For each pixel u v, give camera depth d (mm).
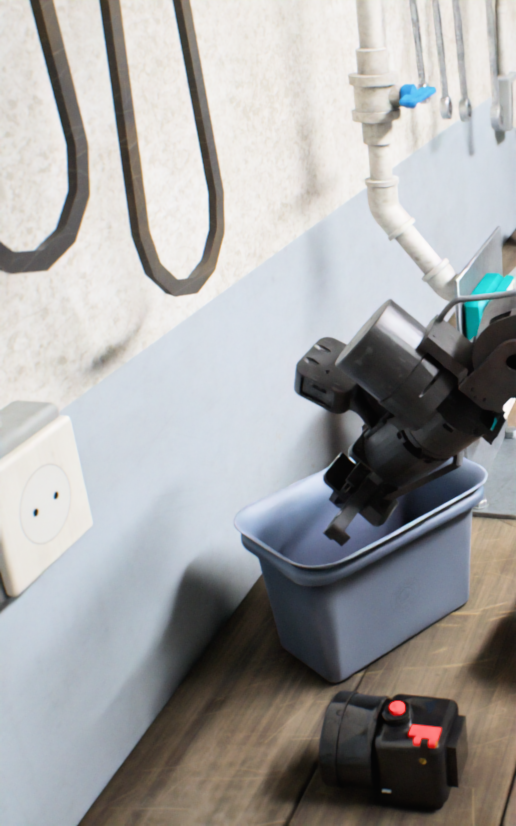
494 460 1266
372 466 802
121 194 797
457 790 799
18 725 712
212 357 952
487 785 803
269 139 1043
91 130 756
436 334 732
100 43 761
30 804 730
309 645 910
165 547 889
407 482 807
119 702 833
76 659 773
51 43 595
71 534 687
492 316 718
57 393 734
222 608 999
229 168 964
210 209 797
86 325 763
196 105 764
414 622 958
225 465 989
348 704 790
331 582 848
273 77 1044
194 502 934
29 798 728
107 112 774
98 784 810
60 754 760
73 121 619
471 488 970
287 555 947
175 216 876
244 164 993
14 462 628
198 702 897
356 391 788
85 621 782
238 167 981
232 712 885
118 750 835
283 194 1082
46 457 657
